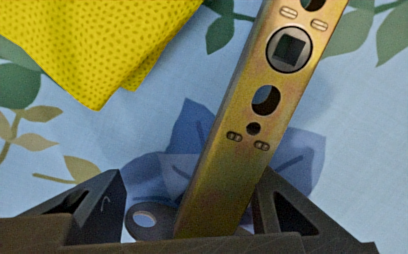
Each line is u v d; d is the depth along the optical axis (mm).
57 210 104
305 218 108
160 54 109
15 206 146
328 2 97
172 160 137
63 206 106
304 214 108
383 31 116
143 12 90
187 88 124
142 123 130
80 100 103
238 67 112
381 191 145
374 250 98
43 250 78
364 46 118
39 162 137
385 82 124
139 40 94
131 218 130
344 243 100
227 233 128
